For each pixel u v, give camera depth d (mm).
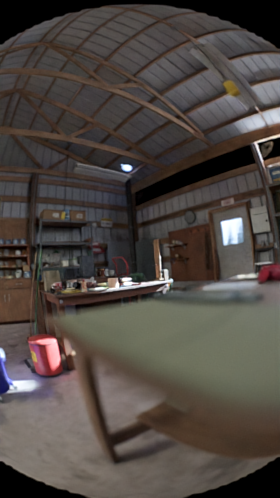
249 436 368
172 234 4892
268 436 298
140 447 639
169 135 3885
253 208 3148
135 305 745
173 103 2979
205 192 4169
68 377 1517
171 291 933
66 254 4676
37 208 4296
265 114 2430
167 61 1991
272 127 2479
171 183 4935
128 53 1894
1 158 3628
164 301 772
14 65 1542
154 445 649
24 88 2488
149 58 1986
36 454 413
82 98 3045
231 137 3432
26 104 3025
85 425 841
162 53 1819
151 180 5192
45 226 4346
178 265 4760
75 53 1812
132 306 729
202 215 4273
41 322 2285
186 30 1116
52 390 1242
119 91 2135
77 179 5022
